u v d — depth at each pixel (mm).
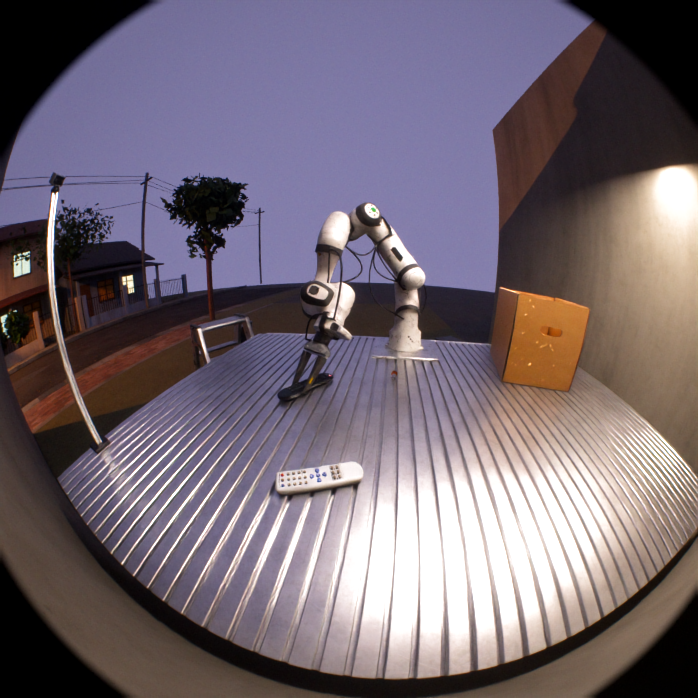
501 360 825
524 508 310
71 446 881
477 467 429
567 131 679
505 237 2113
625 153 326
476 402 673
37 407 1019
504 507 323
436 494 384
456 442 512
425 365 945
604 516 218
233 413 611
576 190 879
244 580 208
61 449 787
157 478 344
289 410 637
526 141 1211
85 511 179
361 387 796
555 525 254
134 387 1978
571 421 525
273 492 388
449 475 432
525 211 1616
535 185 1342
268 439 534
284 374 853
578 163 746
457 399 694
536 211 1442
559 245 1243
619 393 748
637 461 291
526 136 1176
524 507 312
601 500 254
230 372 863
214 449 470
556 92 514
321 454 483
